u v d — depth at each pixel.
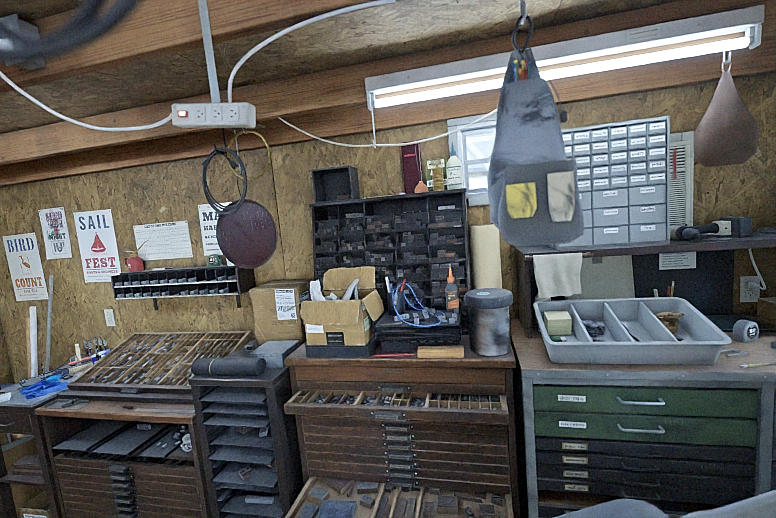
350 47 1.232
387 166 1.789
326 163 1.857
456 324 1.291
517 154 0.690
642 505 1.033
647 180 1.332
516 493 1.304
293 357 1.438
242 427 1.565
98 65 0.920
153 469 1.592
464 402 1.260
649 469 1.143
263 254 1.622
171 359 1.862
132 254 2.141
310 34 1.125
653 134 1.308
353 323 1.310
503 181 0.706
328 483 1.471
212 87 0.842
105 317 2.326
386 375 1.358
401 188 1.788
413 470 1.385
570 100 1.541
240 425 1.435
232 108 0.800
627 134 1.329
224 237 1.655
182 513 1.589
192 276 2.015
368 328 1.406
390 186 1.799
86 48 0.907
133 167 2.126
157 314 2.231
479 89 1.247
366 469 1.431
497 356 1.272
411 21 1.101
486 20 1.134
